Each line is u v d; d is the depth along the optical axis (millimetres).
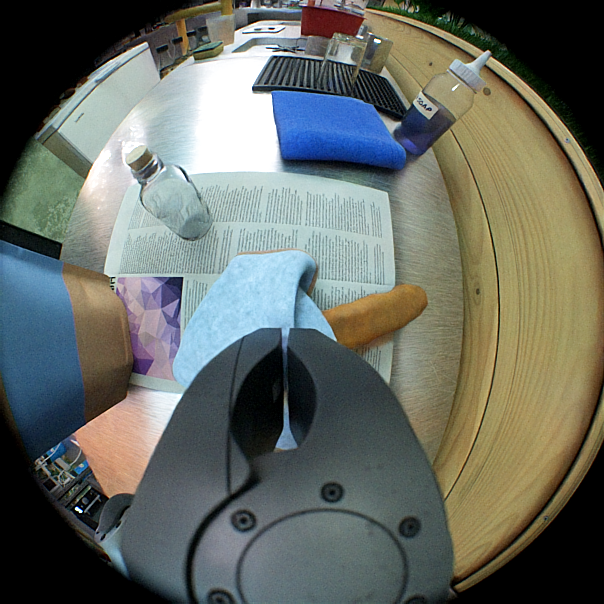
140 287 135
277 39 185
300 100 149
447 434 204
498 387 142
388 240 181
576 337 51
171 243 143
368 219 178
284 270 129
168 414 136
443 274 195
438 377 190
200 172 149
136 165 51
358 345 144
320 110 155
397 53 169
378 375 55
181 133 142
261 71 152
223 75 150
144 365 133
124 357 118
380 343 175
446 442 200
